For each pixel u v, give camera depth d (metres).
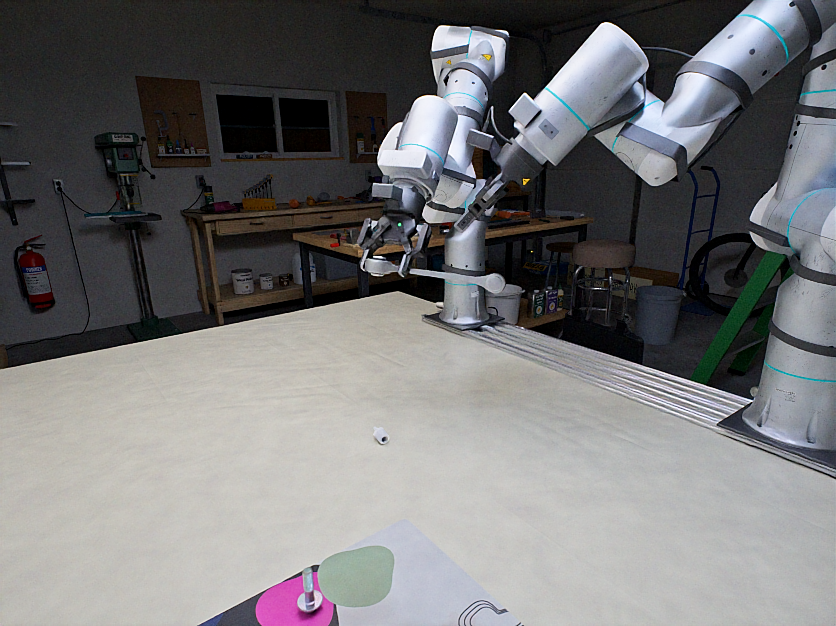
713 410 1.083
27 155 3.782
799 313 0.884
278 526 0.781
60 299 4.084
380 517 0.794
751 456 0.937
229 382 1.285
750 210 4.514
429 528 0.769
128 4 3.932
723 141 4.581
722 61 0.784
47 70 3.746
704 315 4.288
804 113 0.876
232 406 1.160
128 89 4.040
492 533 0.757
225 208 4.140
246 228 4.198
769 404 0.952
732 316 2.639
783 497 0.829
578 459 0.933
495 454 0.953
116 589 0.680
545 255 6.367
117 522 0.802
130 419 1.115
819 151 0.863
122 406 1.175
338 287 4.819
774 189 0.954
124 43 3.966
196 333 1.653
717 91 0.789
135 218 3.705
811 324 0.874
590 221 3.512
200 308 4.712
